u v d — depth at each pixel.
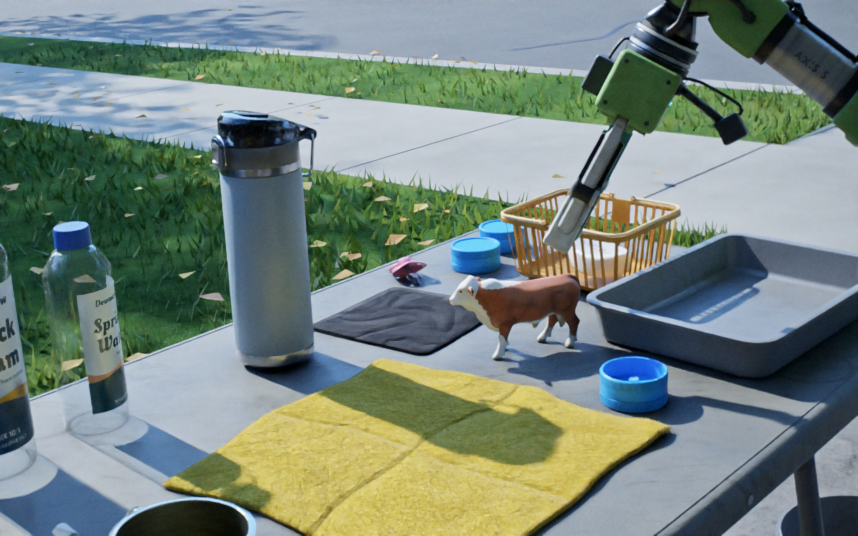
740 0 1.052
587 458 0.951
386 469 0.961
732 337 1.066
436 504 0.899
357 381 1.136
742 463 0.927
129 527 0.680
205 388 1.158
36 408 1.135
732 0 1.043
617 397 1.036
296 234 1.161
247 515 0.676
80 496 0.958
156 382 1.180
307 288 1.186
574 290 1.179
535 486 0.914
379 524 0.877
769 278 1.329
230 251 1.170
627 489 0.906
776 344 1.066
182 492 0.954
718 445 0.962
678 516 0.859
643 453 0.960
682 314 1.245
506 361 1.170
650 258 1.333
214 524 0.699
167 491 0.958
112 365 1.063
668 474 0.923
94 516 0.924
